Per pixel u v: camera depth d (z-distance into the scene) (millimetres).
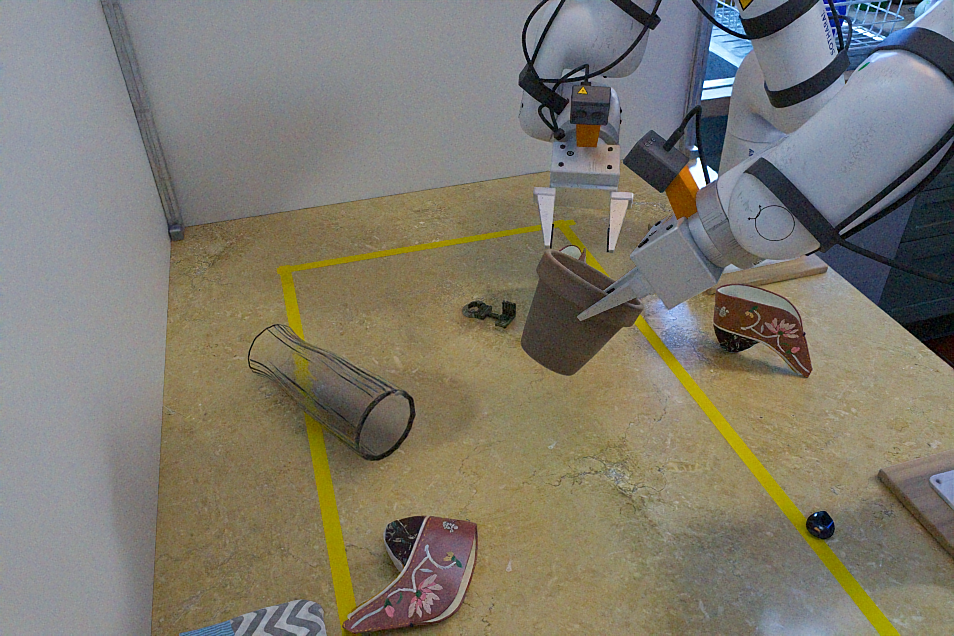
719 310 912
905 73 476
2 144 529
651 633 650
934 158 486
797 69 824
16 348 484
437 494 775
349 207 1254
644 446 821
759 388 890
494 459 811
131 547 651
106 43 971
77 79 781
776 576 692
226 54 1085
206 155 1158
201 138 1142
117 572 600
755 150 993
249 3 1055
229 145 1160
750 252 565
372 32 1124
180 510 765
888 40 516
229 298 1055
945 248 2018
